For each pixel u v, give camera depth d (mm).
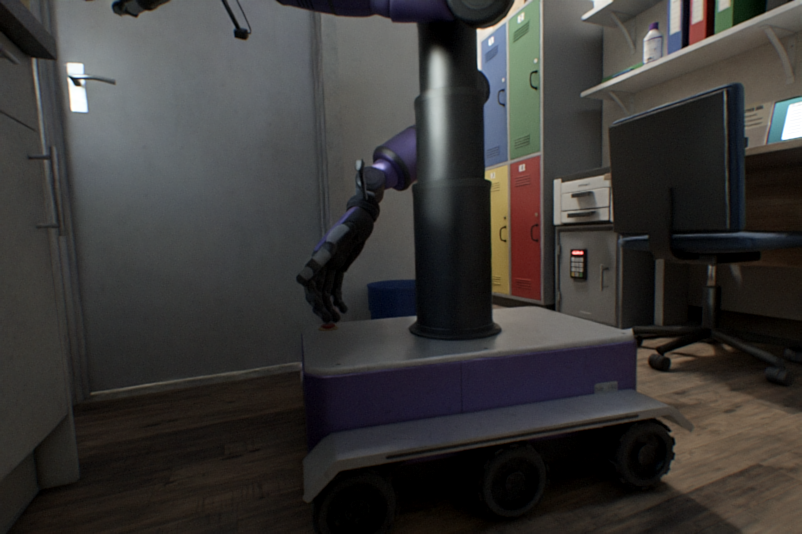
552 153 2262
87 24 1277
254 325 1530
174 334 1432
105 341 1356
